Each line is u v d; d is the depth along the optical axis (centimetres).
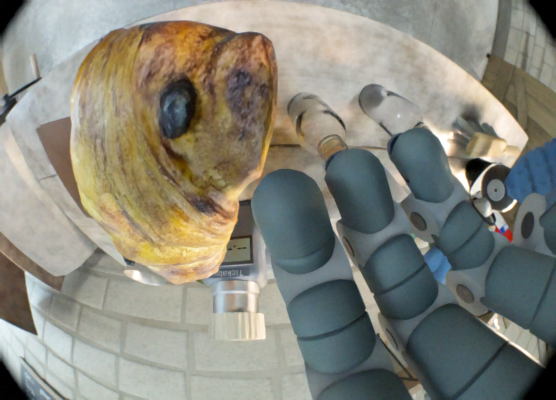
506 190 13.0
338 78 15.6
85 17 28.1
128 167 5.3
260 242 22.5
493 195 15.4
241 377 34.5
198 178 6.8
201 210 7.4
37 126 9.9
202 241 9.0
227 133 6.0
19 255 15.2
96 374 21.2
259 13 10.5
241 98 5.5
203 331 43.1
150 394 24.4
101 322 35.7
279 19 11.1
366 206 5.8
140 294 47.2
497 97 60.4
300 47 13.2
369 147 23.1
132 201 6.1
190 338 40.9
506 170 13.2
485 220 17.6
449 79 14.2
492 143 15.0
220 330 14.7
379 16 57.2
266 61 5.2
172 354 35.9
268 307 49.9
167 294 49.2
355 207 6.0
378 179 5.6
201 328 43.6
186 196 6.8
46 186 17.4
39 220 20.5
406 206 6.9
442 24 49.8
